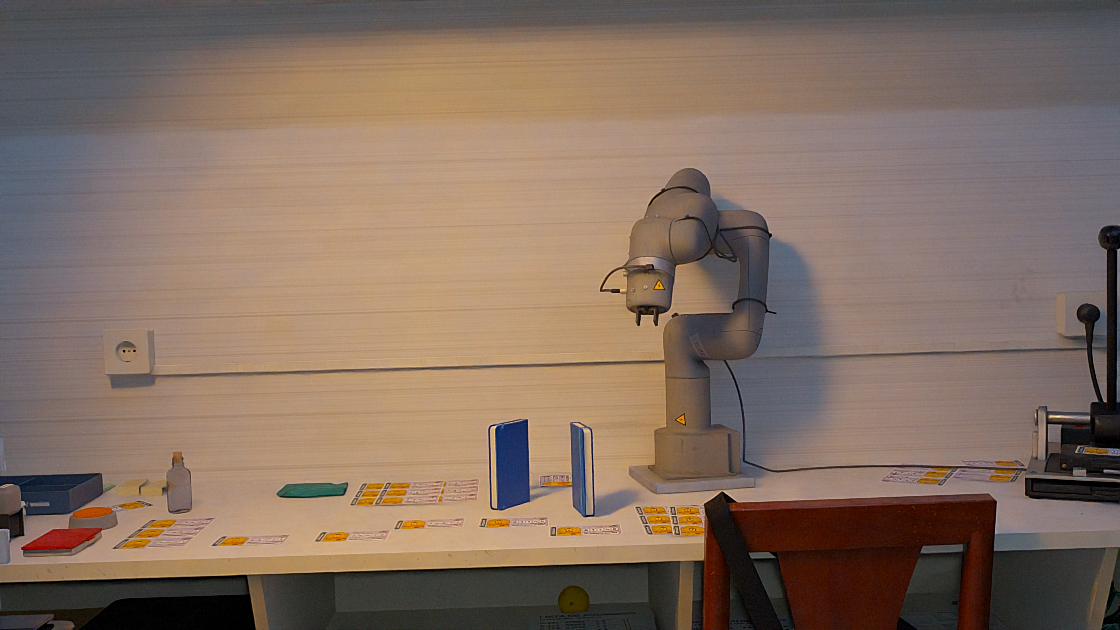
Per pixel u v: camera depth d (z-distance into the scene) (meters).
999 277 2.220
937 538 1.620
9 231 2.187
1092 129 2.205
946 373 2.229
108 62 2.171
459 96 2.184
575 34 2.180
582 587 2.239
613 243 2.205
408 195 2.194
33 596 2.224
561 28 2.179
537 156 2.193
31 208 2.185
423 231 2.198
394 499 2.013
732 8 2.182
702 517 1.814
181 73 2.174
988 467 2.125
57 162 2.181
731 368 2.222
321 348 2.209
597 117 2.190
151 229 2.191
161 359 2.205
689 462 2.039
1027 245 2.217
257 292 2.201
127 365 2.162
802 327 2.220
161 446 2.215
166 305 2.199
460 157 2.191
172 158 2.183
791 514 1.602
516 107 2.187
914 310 2.221
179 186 2.186
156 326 2.202
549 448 2.227
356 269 2.201
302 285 2.201
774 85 2.191
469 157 2.191
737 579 1.601
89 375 2.205
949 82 2.196
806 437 2.233
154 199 2.187
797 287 2.215
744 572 1.597
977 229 2.213
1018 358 2.229
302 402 2.214
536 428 2.224
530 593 2.238
